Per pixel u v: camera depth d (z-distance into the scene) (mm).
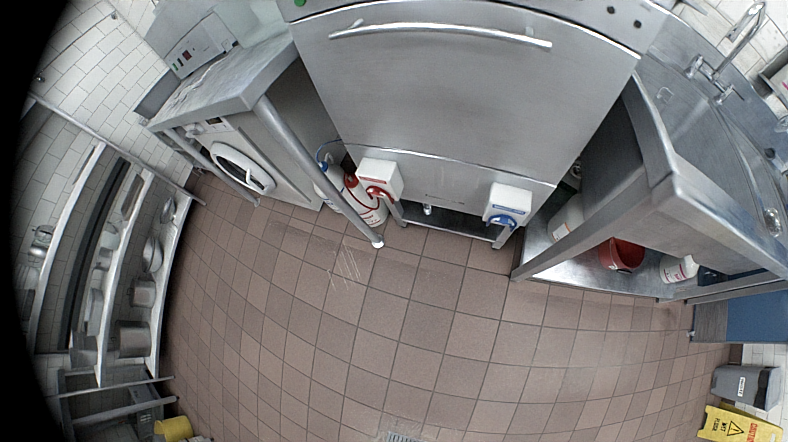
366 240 1074
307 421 717
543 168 403
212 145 521
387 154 488
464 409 807
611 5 101
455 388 848
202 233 1061
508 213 502
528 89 254
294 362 842
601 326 923
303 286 986
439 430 763
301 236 1073
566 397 803
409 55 240
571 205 728
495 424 772
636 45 126
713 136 313
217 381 686
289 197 998
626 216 277
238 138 488
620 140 329
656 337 862
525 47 195
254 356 816
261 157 606
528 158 390
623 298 965
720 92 280
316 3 148
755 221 152
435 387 849
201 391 613
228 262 1000
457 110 327
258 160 632
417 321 954
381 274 1020
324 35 202
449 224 952
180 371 618
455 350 912
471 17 173
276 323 907
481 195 566
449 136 391
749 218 154
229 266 991
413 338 928
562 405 787
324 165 863
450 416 793
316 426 711
